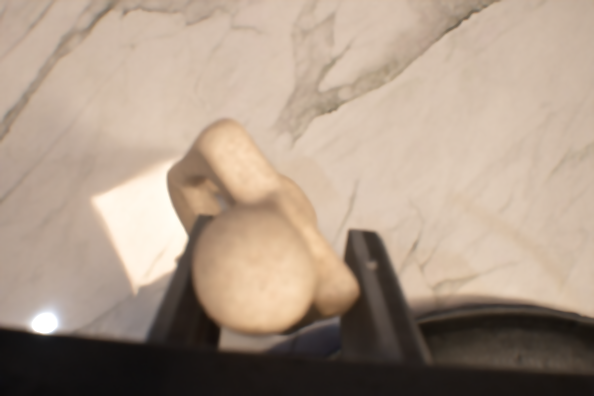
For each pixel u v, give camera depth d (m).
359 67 0.210
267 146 0.201
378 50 0.213
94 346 0.057
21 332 0.058
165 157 0.194
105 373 0.054
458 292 0.205
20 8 0.193
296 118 0.204
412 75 0.213
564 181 0.218
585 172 0.220
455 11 0.220
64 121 0.190
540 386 0.059
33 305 0.181
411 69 0.214
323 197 0.201
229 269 0.066
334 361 0.060
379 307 0.090
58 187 0.187
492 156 0.214
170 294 0.087
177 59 0.200
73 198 0.187
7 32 0.191
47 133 0.189
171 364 0.056
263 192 0.096
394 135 0.209
